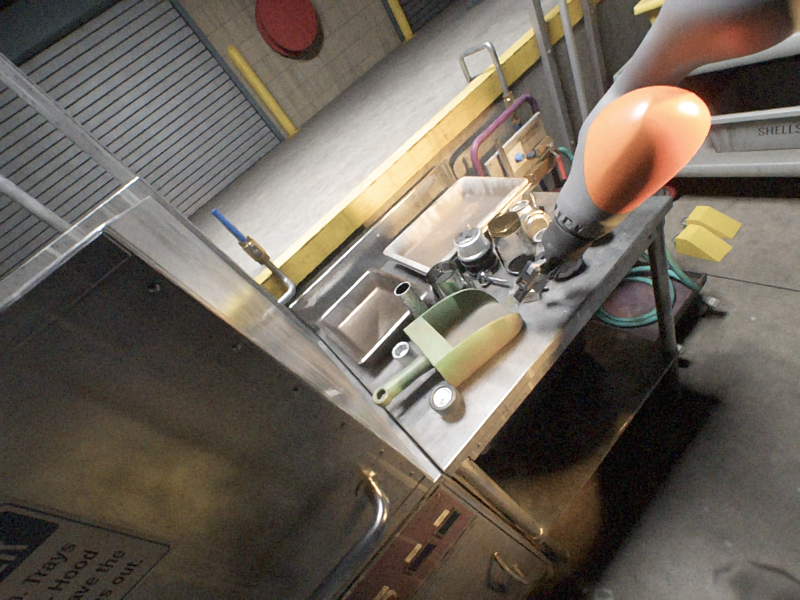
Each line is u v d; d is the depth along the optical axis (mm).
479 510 720
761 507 993
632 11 1624
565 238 562
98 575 357
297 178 2009
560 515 988
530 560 944
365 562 577
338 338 955
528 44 1363
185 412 355
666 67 447
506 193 1060
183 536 394
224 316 362
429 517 631
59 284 274
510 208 902
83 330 292
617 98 500
